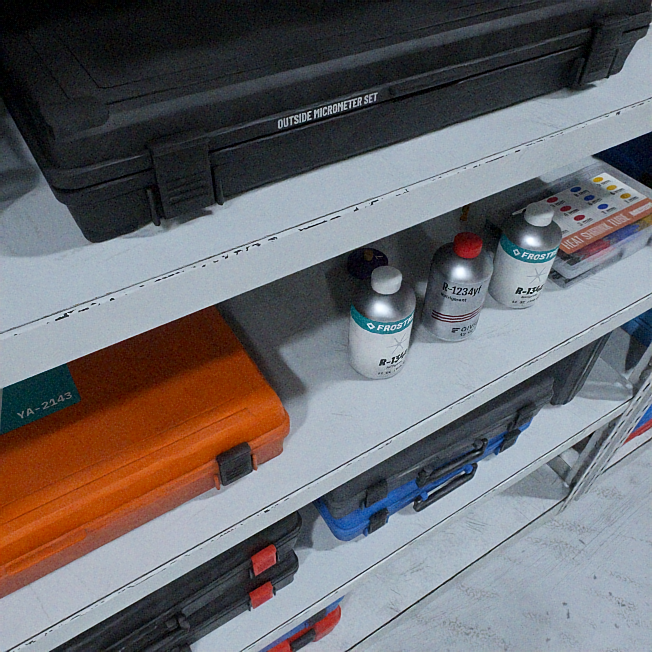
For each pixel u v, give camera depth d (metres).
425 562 1.233
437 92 0.377
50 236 0.327
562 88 0.465
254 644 0.780
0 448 0.485
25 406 0.514
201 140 0.299
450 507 0.918
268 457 0.569
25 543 0.449
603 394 1.073
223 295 0.336
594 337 0.731
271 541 0.698
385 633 1.191
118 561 0.510
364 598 1.181
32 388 0.527
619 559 1.322
